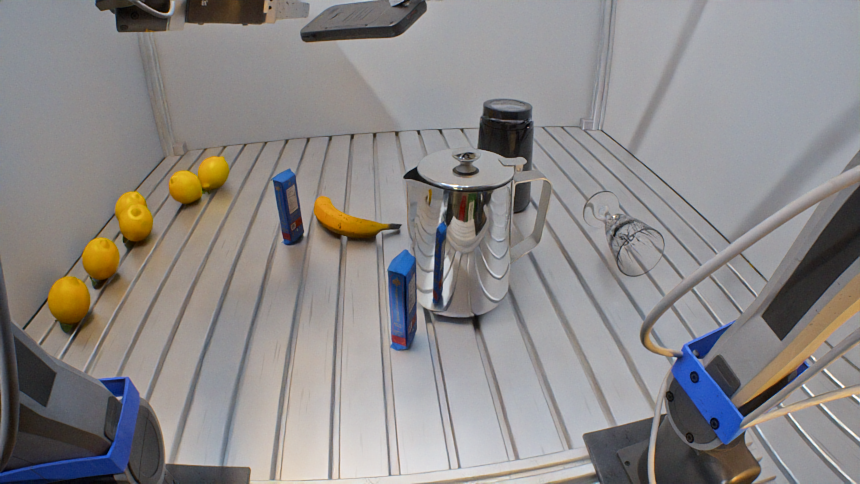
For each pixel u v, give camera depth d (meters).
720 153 0.685
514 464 0.350
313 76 1.016
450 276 0.505
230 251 0.678
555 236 0.711
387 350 0.523
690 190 0.791
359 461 0.387
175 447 0.390
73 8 0.627
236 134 1.069
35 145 0.554
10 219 0.503
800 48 0.469
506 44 1.023
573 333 0.524
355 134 1.108
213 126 1.048
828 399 0.185
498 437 0.407
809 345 0.179
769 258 0.580
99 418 0.183
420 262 0.522
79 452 0.173
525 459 0.354
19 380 0.147
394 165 0.939
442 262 0.500
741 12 0.560
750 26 0.548
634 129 0.979
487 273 0.509
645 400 0.430
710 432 0.225
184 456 0.377
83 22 0.657
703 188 0.748
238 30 0.928
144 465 0.213
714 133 0.693
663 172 0.881
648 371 0.463
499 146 0.706
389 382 0.482
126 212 0.664
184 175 0.779
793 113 0.498
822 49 0.441
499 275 0.524
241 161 0.987
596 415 0.420
